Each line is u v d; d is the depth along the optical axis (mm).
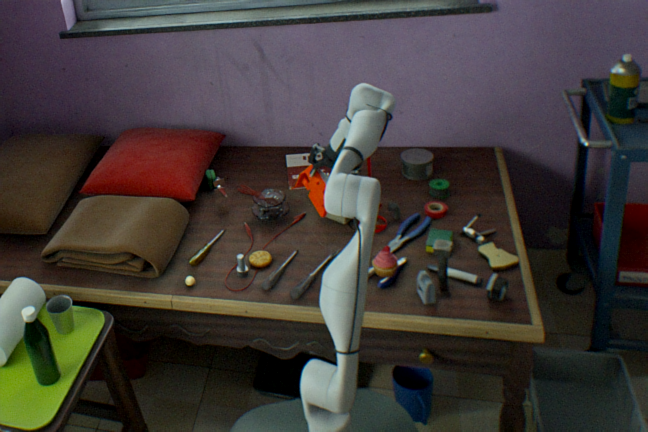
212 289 2015
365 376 2273
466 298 1801
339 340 1505
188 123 2734
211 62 2583
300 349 1967
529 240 2490
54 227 2447
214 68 2590
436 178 2274
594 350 2099
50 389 1796
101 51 2715
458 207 2125
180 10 2639
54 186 2471
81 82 2811
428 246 1972
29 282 2027
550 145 2315
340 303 1501
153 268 2113
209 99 2655
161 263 2092
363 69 2406
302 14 2393
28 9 2737
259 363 2358
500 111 2318
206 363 2449
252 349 2465
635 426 1872
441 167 2322
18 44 2827
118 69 2727
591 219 2282
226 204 2313
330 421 1566
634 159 1785
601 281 1959
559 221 2422
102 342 1916
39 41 2788
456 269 1899
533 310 1724
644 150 1767
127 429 2107
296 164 2490
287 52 2469
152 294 2043
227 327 2020
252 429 1835
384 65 2376
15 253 2354
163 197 2389
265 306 1913
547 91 2241
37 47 2804
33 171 2538
